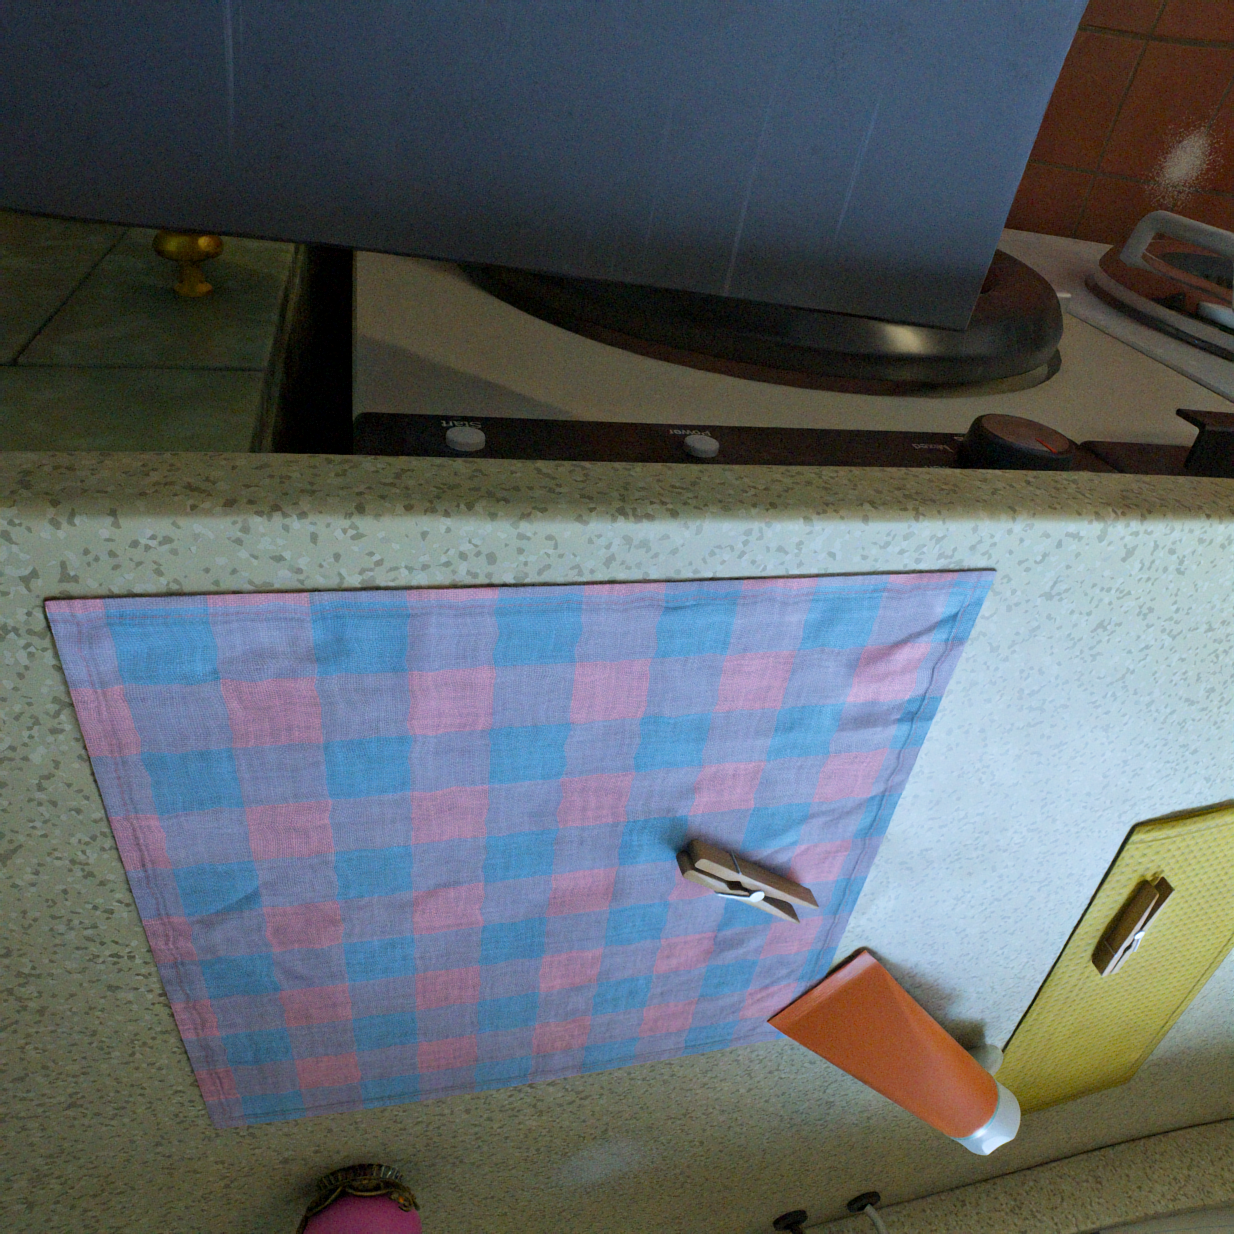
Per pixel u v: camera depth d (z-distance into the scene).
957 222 0.294
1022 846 0.409
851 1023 0.437
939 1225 0.666
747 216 0.276
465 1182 0.471
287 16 0.218
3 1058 0.323
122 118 0.222
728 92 0.254
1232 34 1.118
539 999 0.382
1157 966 0.528
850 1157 0.589
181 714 0.254
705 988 0.410
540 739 0.294
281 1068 0.367
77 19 0.210
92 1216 0.401
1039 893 0.439
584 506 0.251
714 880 0.344
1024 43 0.265
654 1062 0.441
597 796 0.317
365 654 0.258
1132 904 0.462
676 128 0.257
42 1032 0.320
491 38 0.232
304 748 0.272
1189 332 0.766
